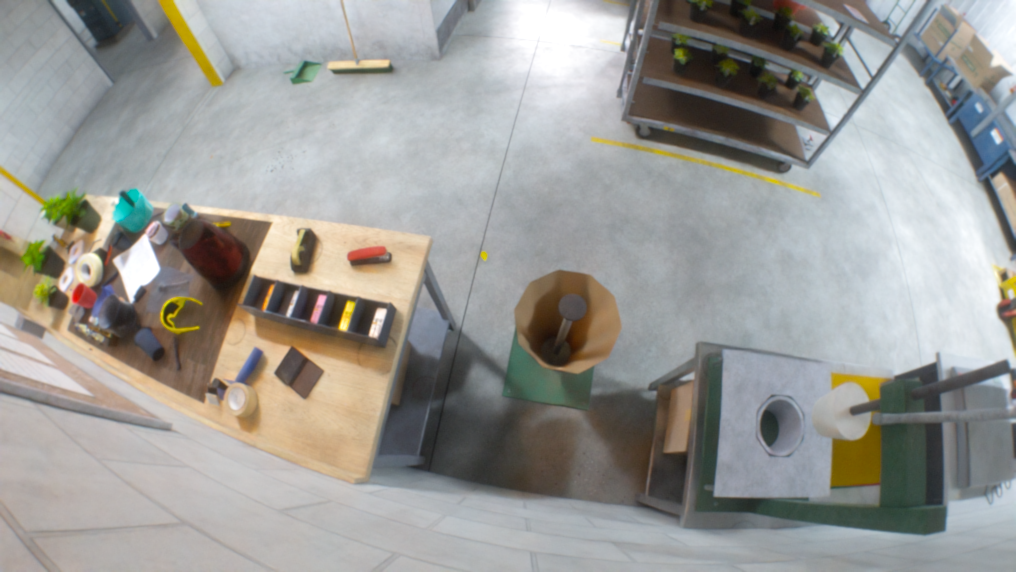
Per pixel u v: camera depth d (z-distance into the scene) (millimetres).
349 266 1259
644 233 2331
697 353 1342
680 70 2131
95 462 305
